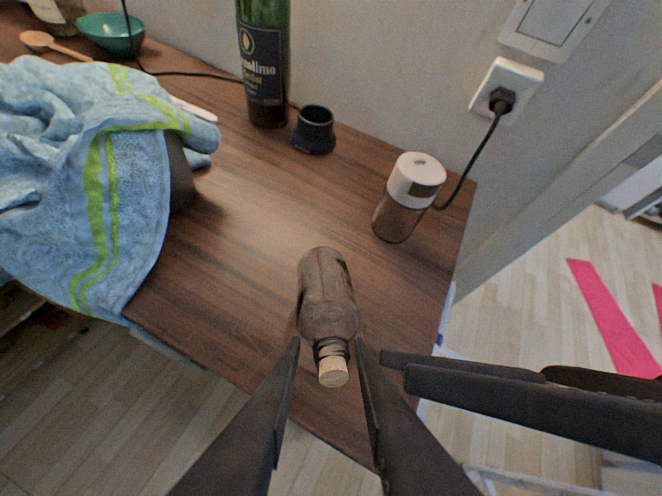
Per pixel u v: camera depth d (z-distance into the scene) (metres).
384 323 0.306
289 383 0.115
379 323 0.305
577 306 1.462
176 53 0.564
